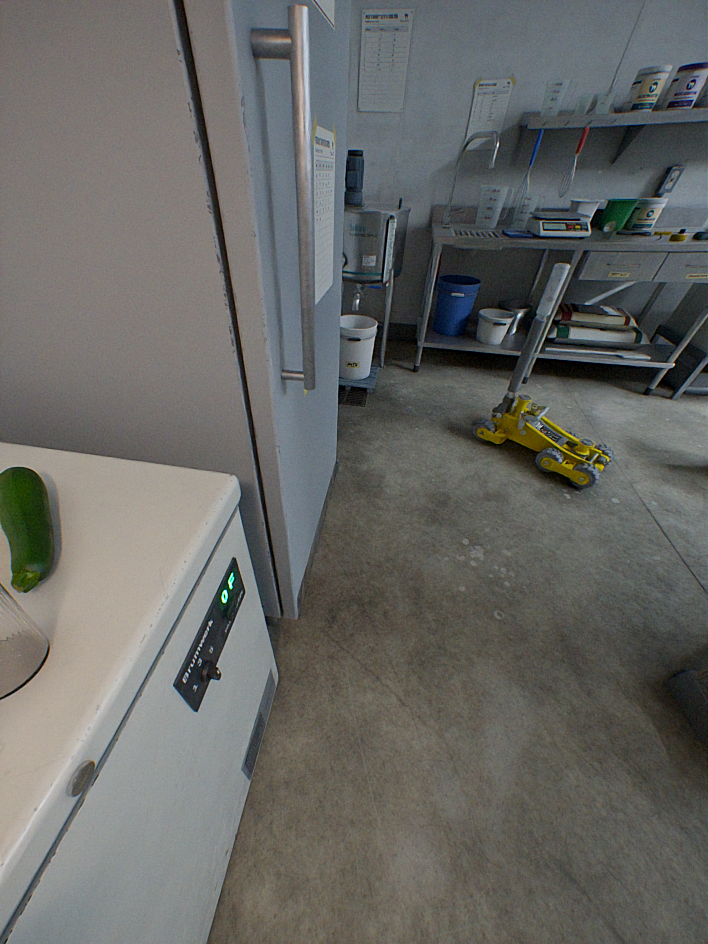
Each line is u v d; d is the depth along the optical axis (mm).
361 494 1774
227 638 607
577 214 2220
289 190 538
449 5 2094
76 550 431
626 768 1004
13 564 377
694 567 1511
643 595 1402
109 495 502
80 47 373
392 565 1469
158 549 436
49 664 336
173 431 690
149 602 384
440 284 2611
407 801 930
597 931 805
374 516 1667
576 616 1325
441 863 856
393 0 2113
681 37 2062
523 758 1005
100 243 485
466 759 998
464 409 2418
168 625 400
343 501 1734
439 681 1144
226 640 591
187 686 470
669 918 827
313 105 601
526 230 2437
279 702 1086
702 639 1283
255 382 587
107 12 355
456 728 1051
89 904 351
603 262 2156
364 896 816
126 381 629
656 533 1643
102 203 454
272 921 790
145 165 421
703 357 2403
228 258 471
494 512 1710
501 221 2616
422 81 2272
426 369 2868
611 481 1907
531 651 1224
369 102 2357
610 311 2636
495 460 2011
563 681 1157
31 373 654
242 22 359
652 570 1491
